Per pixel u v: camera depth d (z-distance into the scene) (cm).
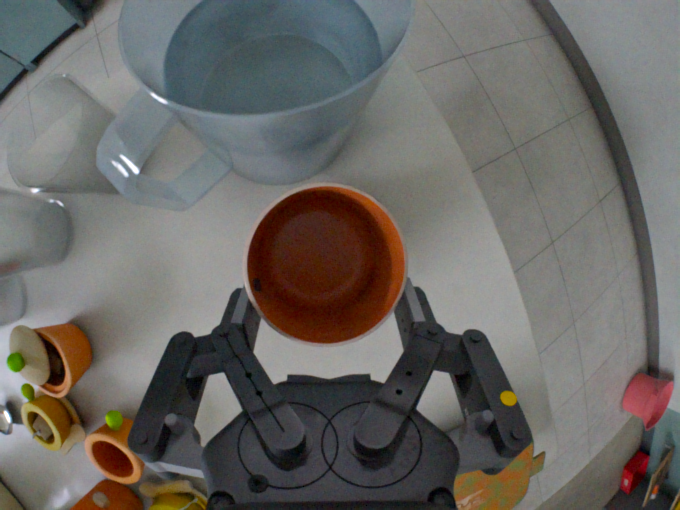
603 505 135.0
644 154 90.3
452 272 24.0
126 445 17.8
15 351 14.2
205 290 21.8
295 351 22.8
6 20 43.7
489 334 24.8
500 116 100.1
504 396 9.5
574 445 117.5
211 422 22.3
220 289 21.9
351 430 8.9
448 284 24.0
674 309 97.0
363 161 22.7
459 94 97.7
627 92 83.6
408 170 23.1
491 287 24.5
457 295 24.2
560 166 104.7
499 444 8.2
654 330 114.6
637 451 133.7
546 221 104.7
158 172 20.8
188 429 9.1
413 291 15.3
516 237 103.1
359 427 8.2
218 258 21.8
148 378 21.5
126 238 20.8
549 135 103.4
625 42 70.2
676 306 95.3
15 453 19.2
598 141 107.6
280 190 22.1
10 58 58.7
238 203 21.7
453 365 12.6
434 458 7.9
